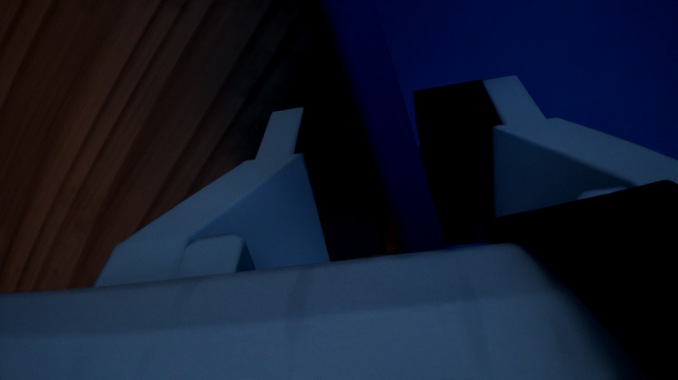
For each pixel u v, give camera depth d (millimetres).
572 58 160
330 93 164
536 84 163
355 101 52
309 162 65
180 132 164
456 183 66
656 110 172
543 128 58
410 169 50
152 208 175
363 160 64
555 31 156
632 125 173
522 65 160
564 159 52
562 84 164
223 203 55
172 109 161
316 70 160
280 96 163
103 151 164
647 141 177
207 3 148
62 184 167
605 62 162
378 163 50
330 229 71
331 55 159
